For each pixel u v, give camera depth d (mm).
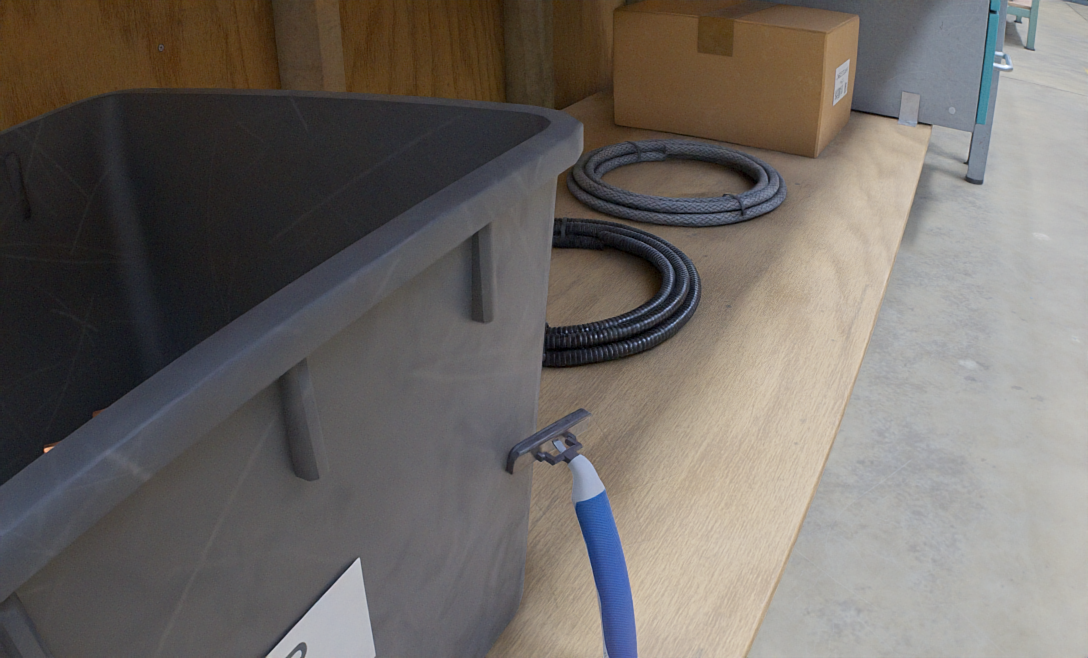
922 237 1368
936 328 1091
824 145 1066
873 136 1139
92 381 449
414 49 1361
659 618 406
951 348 1044
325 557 229
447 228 226
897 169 1009
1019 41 3691
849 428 901
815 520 775
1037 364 1004
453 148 335
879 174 988
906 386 969
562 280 733
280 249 404
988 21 1080
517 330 311
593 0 1900
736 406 563
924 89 1182
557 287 722
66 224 415
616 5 2018
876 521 768
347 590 244
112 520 149
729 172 982
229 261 426
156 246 451
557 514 476
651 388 585
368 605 261
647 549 449
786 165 1009
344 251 205
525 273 303
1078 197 1592
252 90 381
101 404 457
